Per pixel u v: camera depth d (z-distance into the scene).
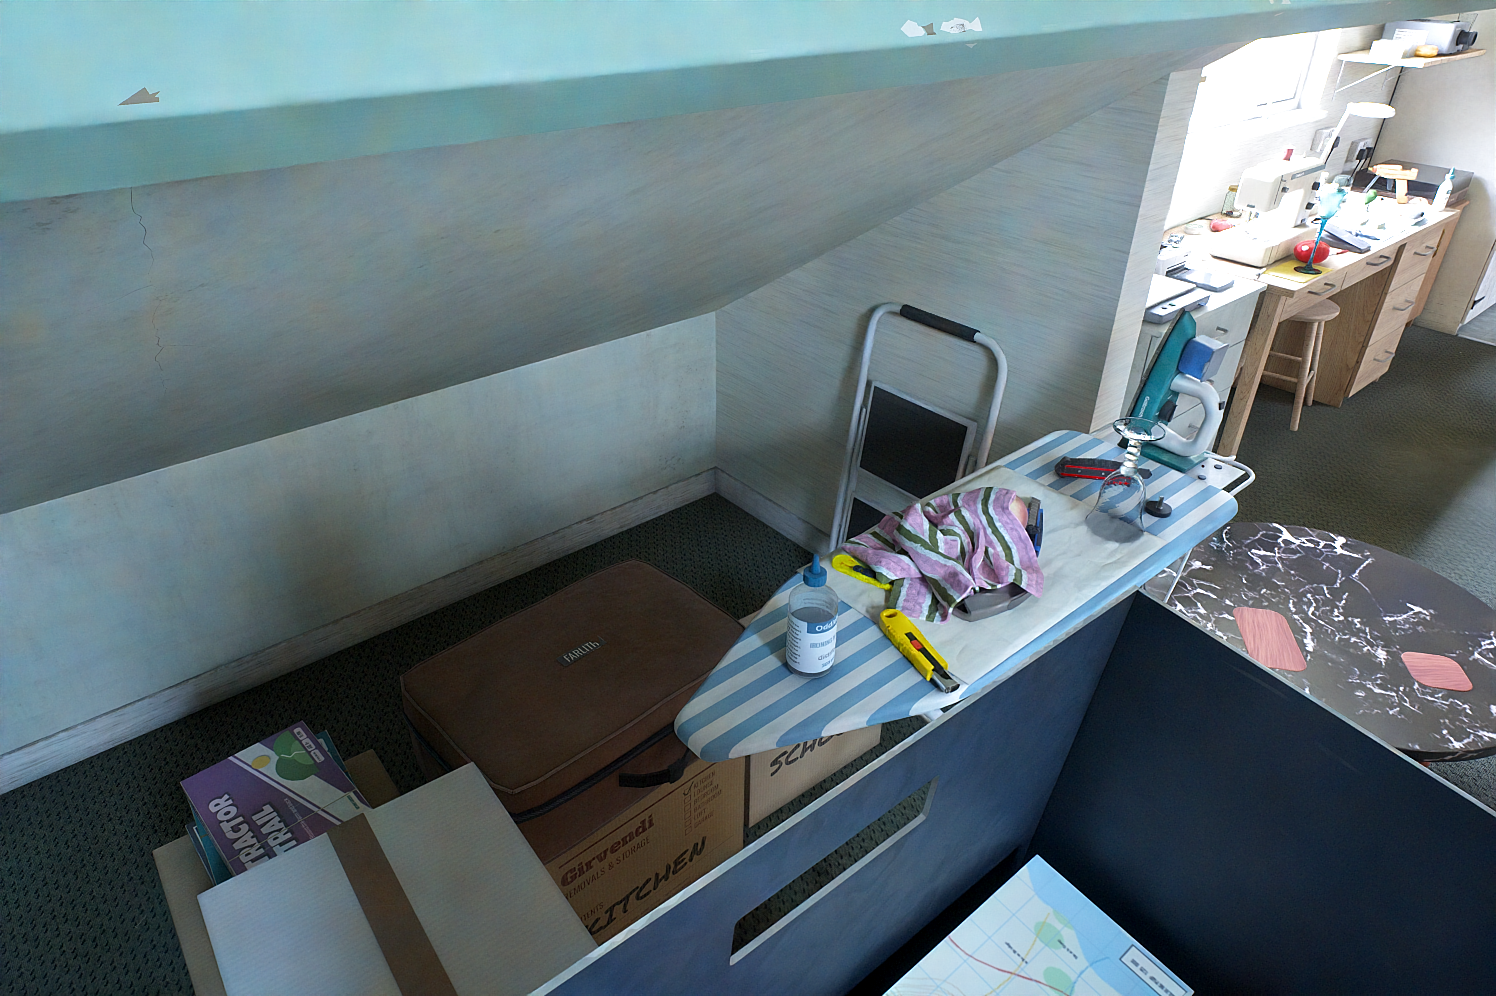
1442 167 4.380
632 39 0.398
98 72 0.287
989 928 0.604
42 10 0.281
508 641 1.686
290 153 0.357
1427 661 2.012
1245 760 0.521
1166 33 0.685
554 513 2.807
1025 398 2.125
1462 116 4.263
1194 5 0.669
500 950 1.080
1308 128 3.970
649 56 0.402
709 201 1.362
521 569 2.792
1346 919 0.504
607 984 0.360
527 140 0.851
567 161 0.951
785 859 0.410
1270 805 0.518
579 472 2.807
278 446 2.184
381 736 2.241
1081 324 1.955
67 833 1.993
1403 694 1.926
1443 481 3.346
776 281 2.641
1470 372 4.179
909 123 1.325
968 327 2.162
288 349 1.337
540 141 0.865
